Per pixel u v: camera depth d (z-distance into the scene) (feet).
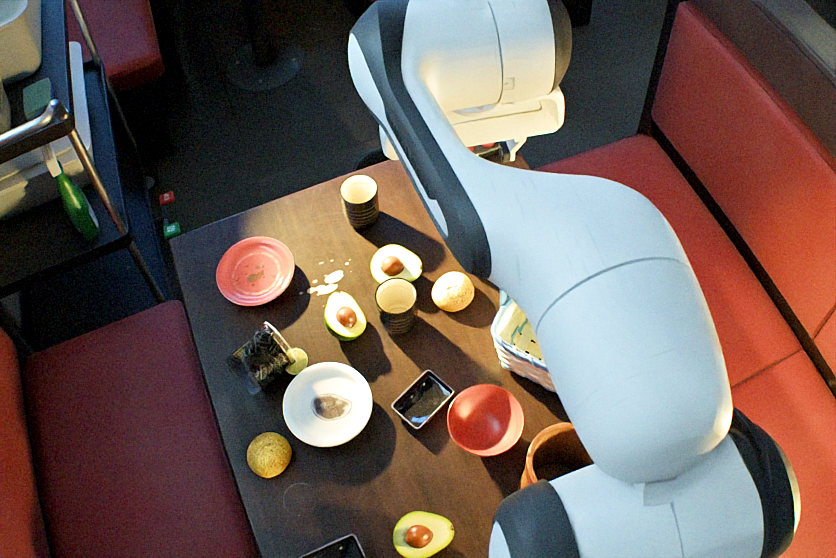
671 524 1.368
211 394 4.158
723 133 5.143
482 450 3.825
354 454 3.951
